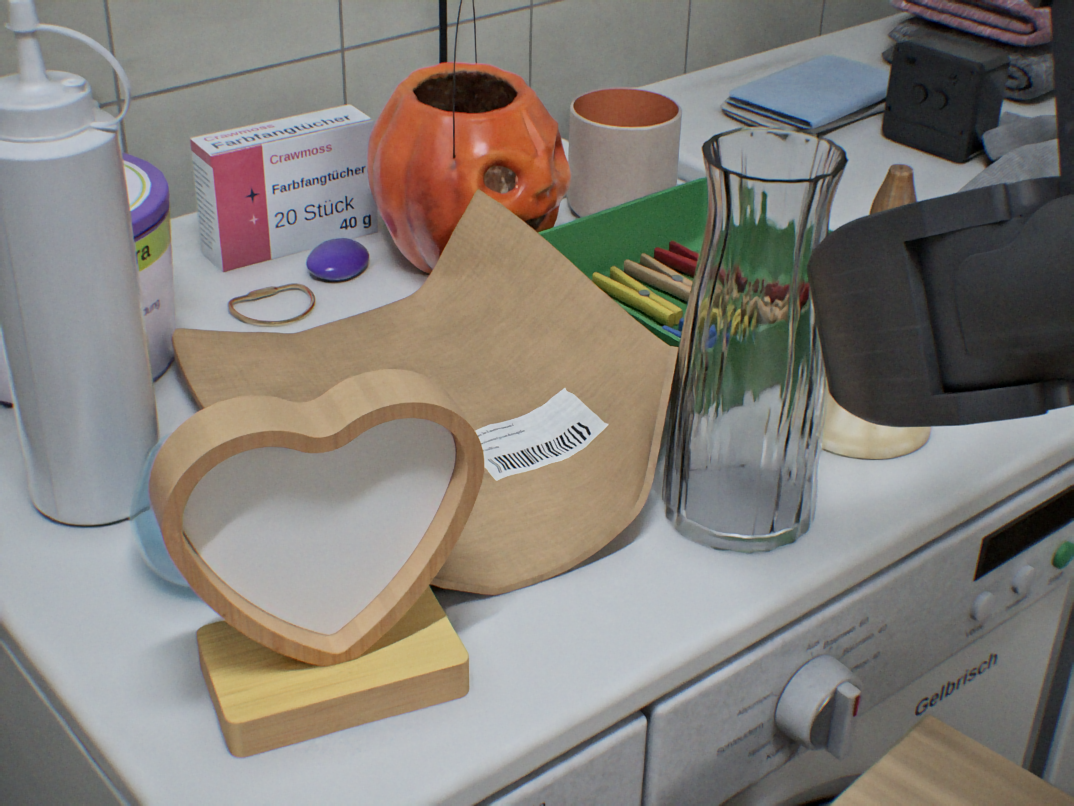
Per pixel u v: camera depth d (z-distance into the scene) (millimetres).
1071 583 1051
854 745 886
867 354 594
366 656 681
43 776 773
